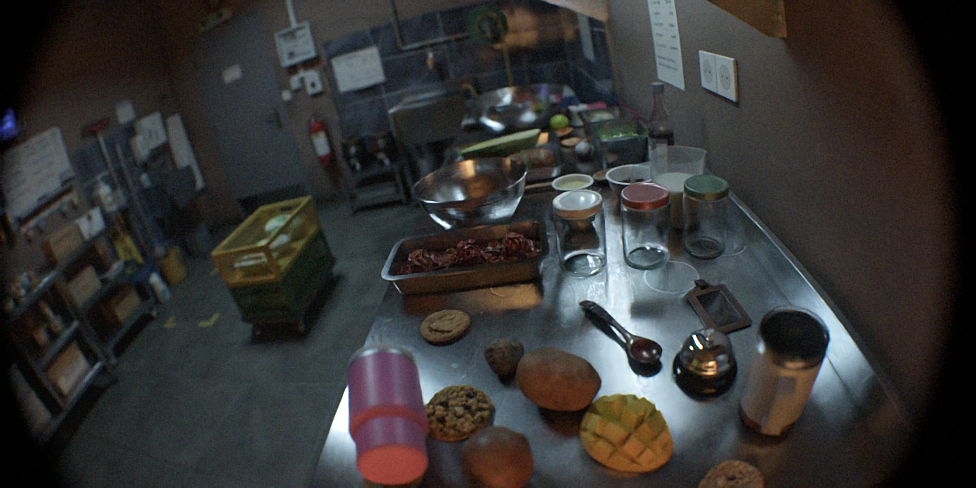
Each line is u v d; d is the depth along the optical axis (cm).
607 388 50.5
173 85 357.3
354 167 358.7
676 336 55.1
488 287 75.9
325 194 407.5
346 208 390.3
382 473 38.0
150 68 322.8
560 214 68.3
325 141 366.6
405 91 351.3
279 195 411.8
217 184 410.7
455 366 59.9
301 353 210.7
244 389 190.3
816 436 33.7
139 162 313.6
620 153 106.5
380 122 368.6
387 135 344.5
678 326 56.7
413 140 327.2
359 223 351.4
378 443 36.7
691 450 39.1
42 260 197.8
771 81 54.2
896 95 26.4
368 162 366.9
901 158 28.0
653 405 42.9
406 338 67.6
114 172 282.3
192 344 234.5
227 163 398.2
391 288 81.9
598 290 68.5
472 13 312.1
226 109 369.7
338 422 53.5
